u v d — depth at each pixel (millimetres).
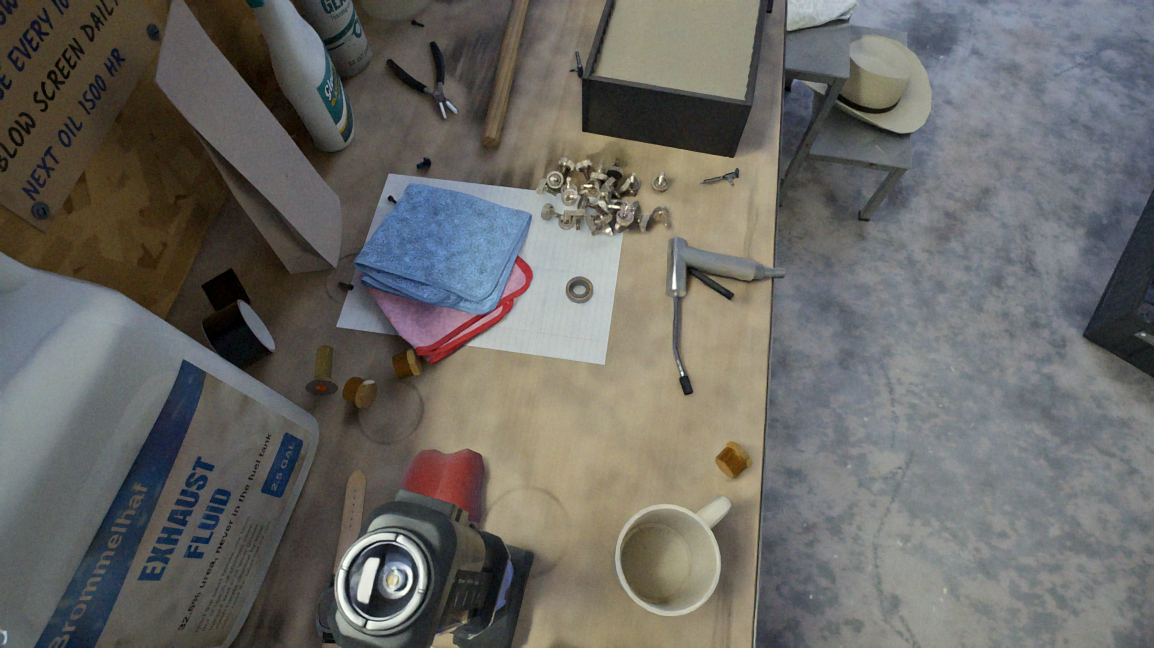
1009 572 1351
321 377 592
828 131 1564
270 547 528
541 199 703
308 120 680
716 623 519
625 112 696
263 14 592
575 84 777
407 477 544
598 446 584
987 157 1832
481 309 631
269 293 659
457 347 623
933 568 1358
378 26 828
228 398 428
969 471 1446
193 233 669
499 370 618
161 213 618
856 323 1611
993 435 1480
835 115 1586
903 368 1556
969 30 2057
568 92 772
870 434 1487
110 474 337
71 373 309
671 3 727
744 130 742
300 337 637
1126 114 1895
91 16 503
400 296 638
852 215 1752
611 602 527
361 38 764
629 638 515
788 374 1555
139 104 569
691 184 709
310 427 562
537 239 681
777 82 774
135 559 370
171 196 628
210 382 407
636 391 606
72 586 327
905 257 1692
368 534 223
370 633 210
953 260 1685
